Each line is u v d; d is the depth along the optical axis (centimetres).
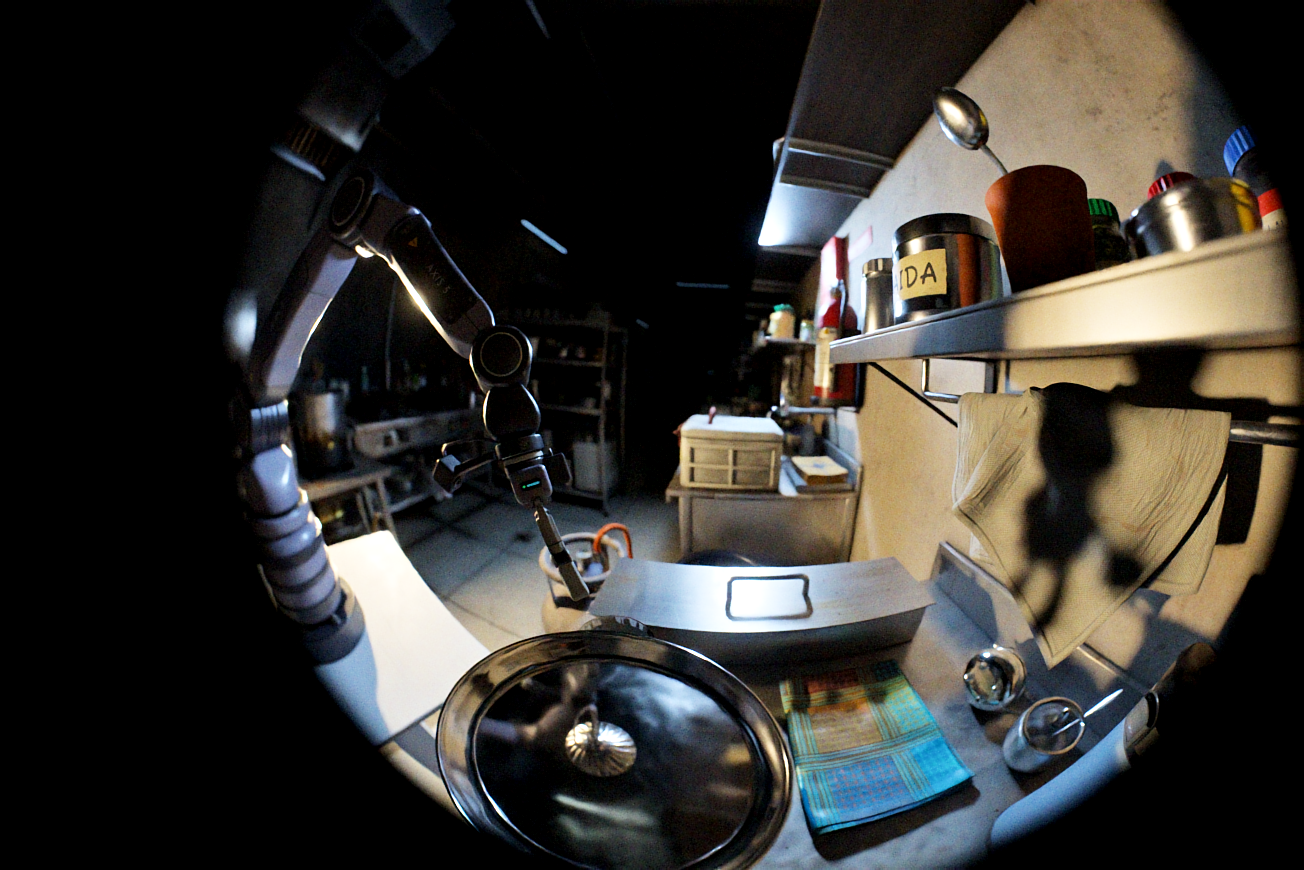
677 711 10.0
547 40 95.9
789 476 107.5
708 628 28.6
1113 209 13.6
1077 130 18.5
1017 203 12.6
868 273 37.3
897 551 64.5
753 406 236.8
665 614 30.0
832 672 26.4
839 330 92.3
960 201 49.1
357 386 80.7
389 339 112.1
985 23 21.9
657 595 33.6
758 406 236.4
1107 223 16.3
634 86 165.6
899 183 73.5
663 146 250.2
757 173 302.1
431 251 15.8
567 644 13.1
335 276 9.2
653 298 912.5
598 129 210.0
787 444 158.9
